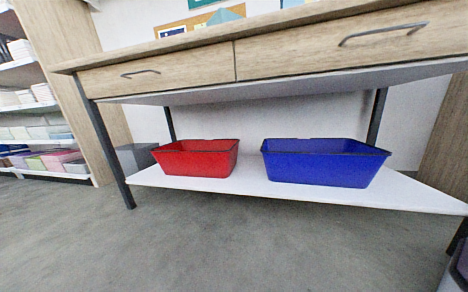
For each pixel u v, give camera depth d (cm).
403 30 28.5
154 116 112.0
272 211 66.0
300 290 36.4
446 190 66.7
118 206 76.8
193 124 105.6
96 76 50.9
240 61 37.7
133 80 47.6
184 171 68.3
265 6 72.6
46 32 77.3
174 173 70.6
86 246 53.1
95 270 44.3
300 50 33.7
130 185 100.7
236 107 93.4
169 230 58.4
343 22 30.2
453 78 63.5
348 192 49.3
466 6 25.6
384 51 30.1
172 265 44.5
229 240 52.1
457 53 27.7
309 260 43.6
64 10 84.3
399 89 70.2
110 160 64.2
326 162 49.2
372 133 73.7
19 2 69.0
